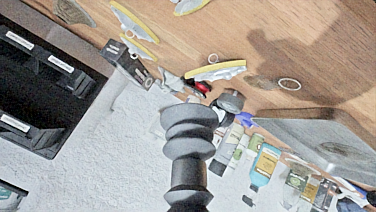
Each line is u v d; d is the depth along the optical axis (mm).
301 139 459
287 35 194
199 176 53
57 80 672
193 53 345
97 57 749
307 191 820
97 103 736
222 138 681
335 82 220
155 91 878
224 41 262
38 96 671
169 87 600
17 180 634
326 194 679
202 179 53
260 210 923
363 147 329
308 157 489
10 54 584
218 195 871
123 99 828
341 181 598
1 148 638
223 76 325
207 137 63
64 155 691
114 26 429
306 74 234
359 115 253
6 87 649
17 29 674
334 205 1093
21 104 653
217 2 203
